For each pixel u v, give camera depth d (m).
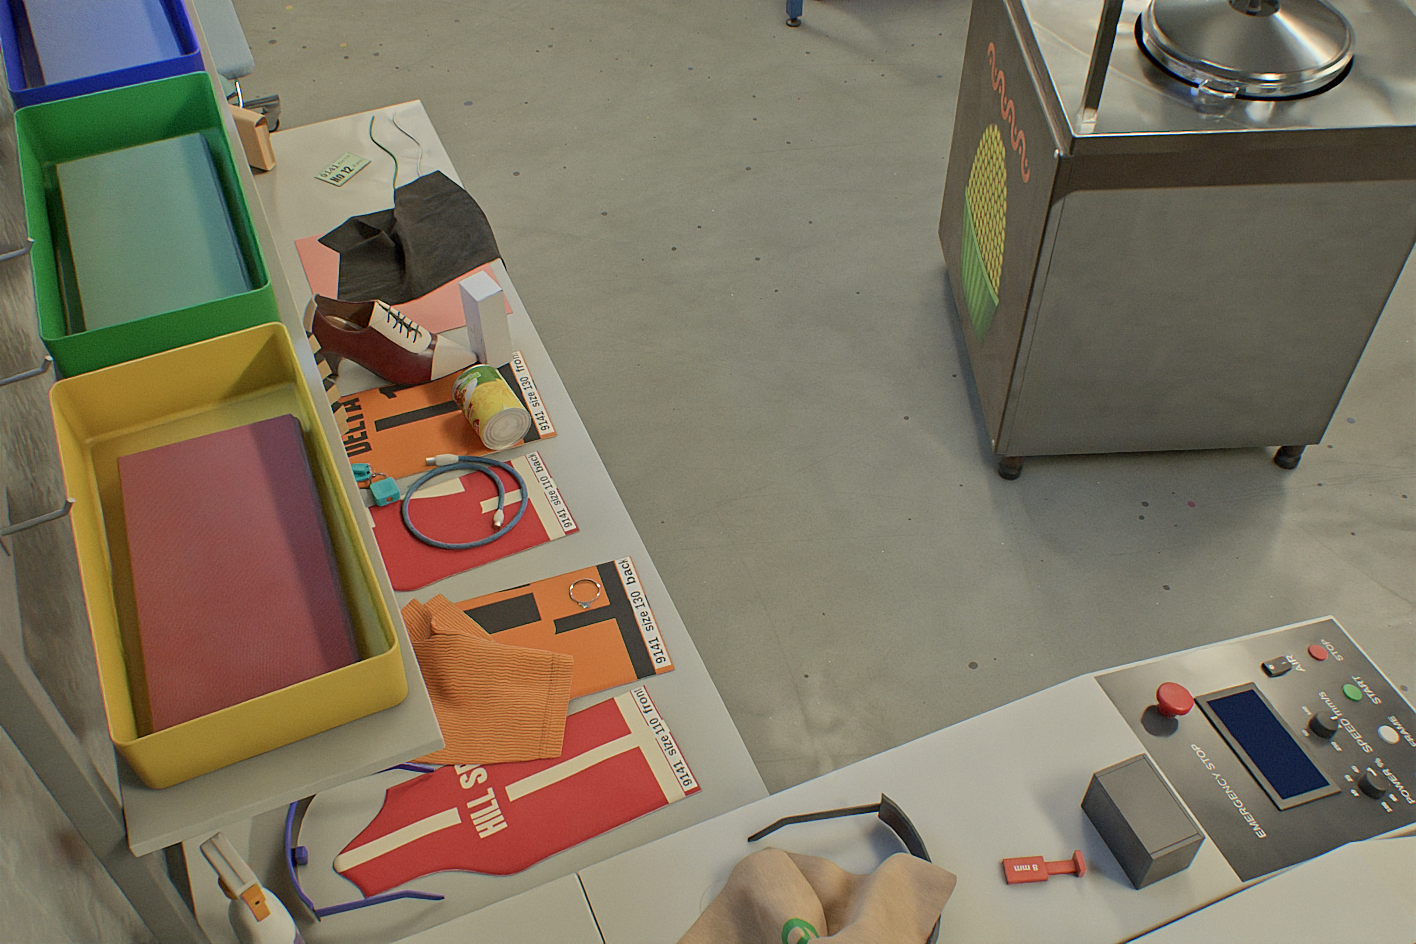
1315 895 1.311
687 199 3.732
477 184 3.781
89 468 1.414
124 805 1.165
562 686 1.669
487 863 1.535
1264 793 1.429
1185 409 2.889
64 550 1.559
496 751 1.623
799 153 3.870
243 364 1.458
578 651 1.723
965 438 3.140
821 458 3.101
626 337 3.369
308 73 4.149
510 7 4.397
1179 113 2.394
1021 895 1.329
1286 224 2.533
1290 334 2.741
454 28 4.315
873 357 3.318
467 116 3.996
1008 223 2.767
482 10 4.386
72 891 1.148
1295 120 2.378
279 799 1.175
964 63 3.105
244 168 1.763
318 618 1.261
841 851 1.361
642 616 1.759
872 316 3.416
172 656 1.234
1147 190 2.460
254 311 1.493
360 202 2.335
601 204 3.719
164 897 1.236
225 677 1.219
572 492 1.901
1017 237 2.701
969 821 1.381
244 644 1.243
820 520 2.980
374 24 4.333
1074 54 2.520
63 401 1.396
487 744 1.628
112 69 1.847
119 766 1.190
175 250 1.603
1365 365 3.292
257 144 2.350
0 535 1.092
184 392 1.451
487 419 1.900
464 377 1.950
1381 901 1.307
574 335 3.374
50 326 1.484
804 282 3.503
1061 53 2.522
